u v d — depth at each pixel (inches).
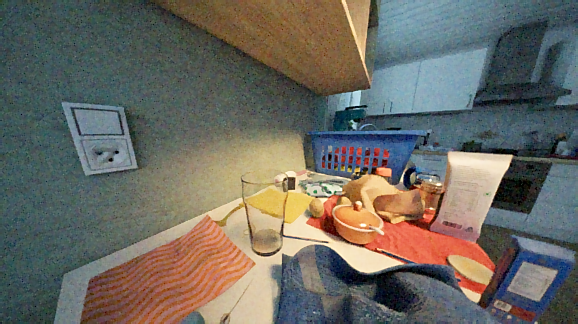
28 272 7.90
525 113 65.18
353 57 18.20
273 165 25.39
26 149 7.41
